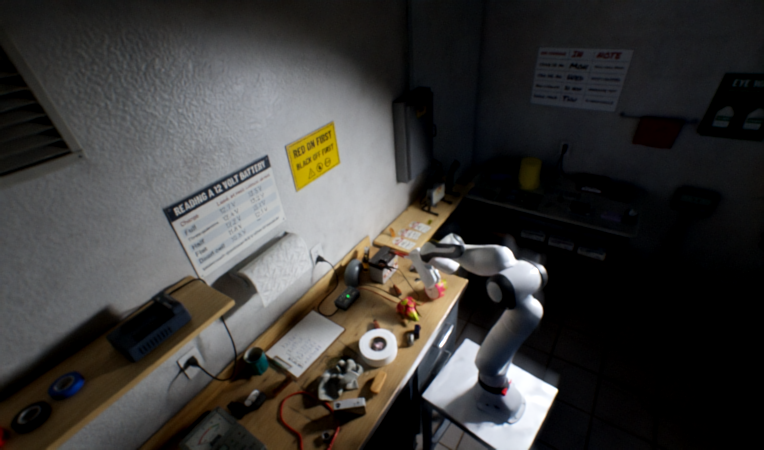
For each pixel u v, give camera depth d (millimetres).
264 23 1206
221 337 1428
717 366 2353
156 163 1043
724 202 2485
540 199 2689
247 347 1566
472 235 3296
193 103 1084
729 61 2115
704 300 2778
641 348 2489
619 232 2327
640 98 2423
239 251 1381
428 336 1624
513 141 3053
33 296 894
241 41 1156
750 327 2568
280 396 1444
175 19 983
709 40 2112
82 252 952
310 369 1533
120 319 1081
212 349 1407
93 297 1004
